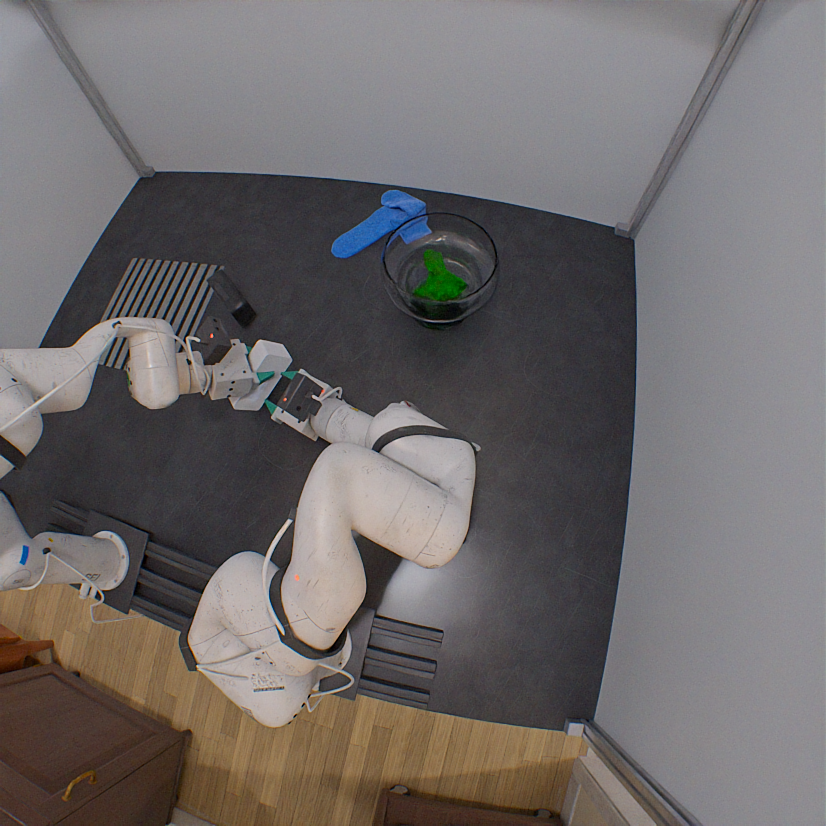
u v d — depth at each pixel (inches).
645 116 30.17
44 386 16.01
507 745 49.74
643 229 39.98
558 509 32.85
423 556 16.37
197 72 33.34
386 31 28.31
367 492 15.99
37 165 32.31
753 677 13.90
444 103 34.07
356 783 47.64
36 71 28.36
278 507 32.86
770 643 13.67
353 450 16.76
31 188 32.49
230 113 38.05
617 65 26.85
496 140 36.75
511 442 34.80
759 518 16.77
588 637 29.25
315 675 20.30
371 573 31.17
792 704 11.40
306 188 45.07
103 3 26.06
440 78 31.73
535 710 27.35
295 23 28.29
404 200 43.40
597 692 27.67
